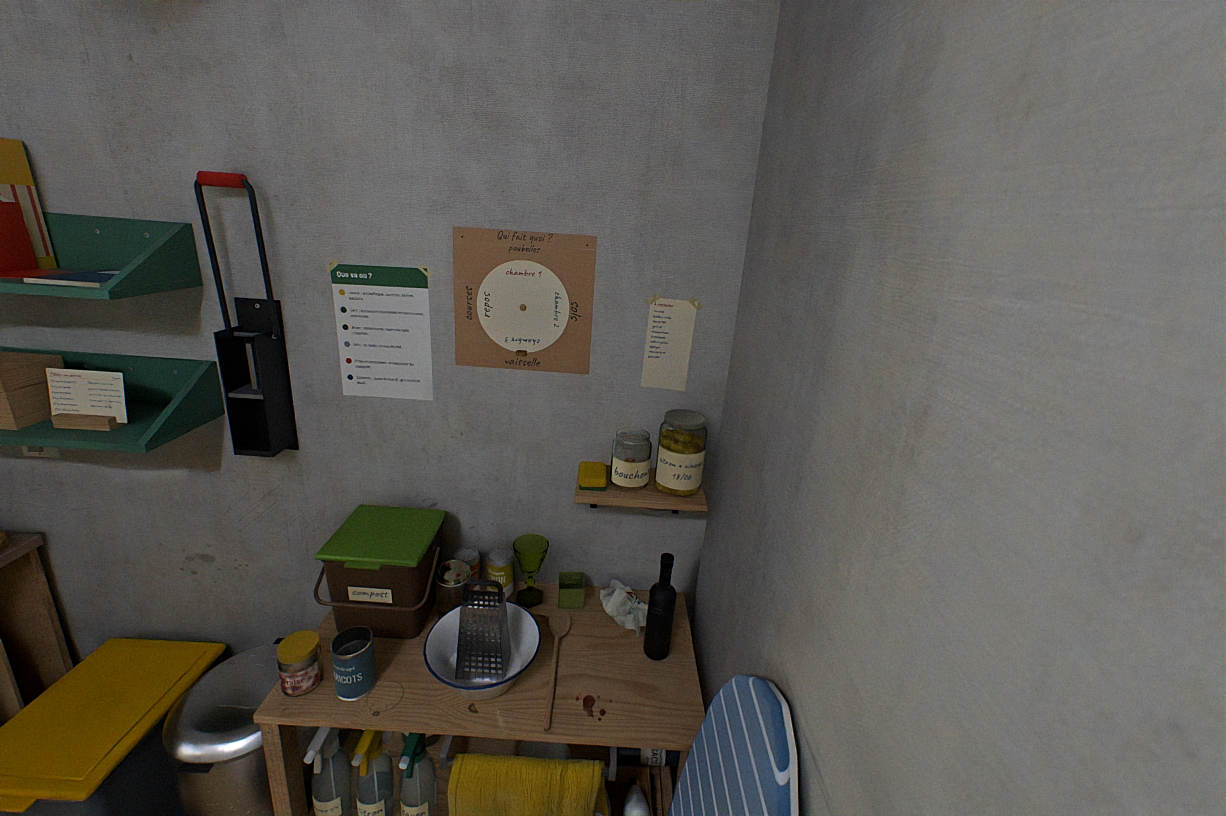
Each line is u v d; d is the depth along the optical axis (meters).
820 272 0.668
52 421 1.039
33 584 1.308
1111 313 0.276
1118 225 0.276
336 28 0.957
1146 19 0.271
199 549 1.321
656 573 1.313
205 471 1.251
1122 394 0.267
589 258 1.074
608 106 0.988
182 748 1.062
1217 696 0.221
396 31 0.957
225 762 1.057
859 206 0.571
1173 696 0.237
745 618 0.886
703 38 0.949
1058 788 0.290
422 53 0.967
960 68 0.414
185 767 1.041
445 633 1.069
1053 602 0.298
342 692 0.959
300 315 1.127
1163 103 0.259
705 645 1.174
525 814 0.899
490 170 1.028
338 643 0.980
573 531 1.280
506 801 0.913
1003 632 0.332
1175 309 0.246
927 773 0.396
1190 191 0.244
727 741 0.748
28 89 1.002
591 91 0.980
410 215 1.057
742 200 1.035
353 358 1.153
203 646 1.352
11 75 0.996
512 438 1.206
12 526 1.309
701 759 0.832
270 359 1.107
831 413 0.607
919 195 0.457
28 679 1.404
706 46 0.953
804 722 0.620
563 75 0.973
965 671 0.363
